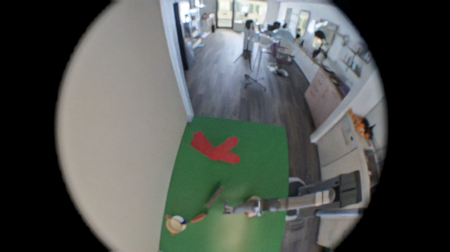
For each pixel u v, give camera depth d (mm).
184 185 714
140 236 307
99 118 206
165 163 661
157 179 562
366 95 597
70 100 101
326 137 1334
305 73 2704
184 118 914
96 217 132
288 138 1718
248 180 739
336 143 1087
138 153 408
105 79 200
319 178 1321
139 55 311
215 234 534
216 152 836
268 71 2725
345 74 1172
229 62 2886
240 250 460
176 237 500
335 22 927
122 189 289
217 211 627
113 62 209
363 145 639
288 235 921
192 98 2141
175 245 461
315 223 932
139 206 371
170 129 701
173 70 603
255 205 461
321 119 1582
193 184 721
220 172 771
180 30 1782
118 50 209
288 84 2478
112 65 209
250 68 2747
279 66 2614
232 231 547
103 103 214
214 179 744
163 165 636
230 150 856
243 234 531
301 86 2492
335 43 1197
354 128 763
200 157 825
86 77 133
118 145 293
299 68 3019
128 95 318
